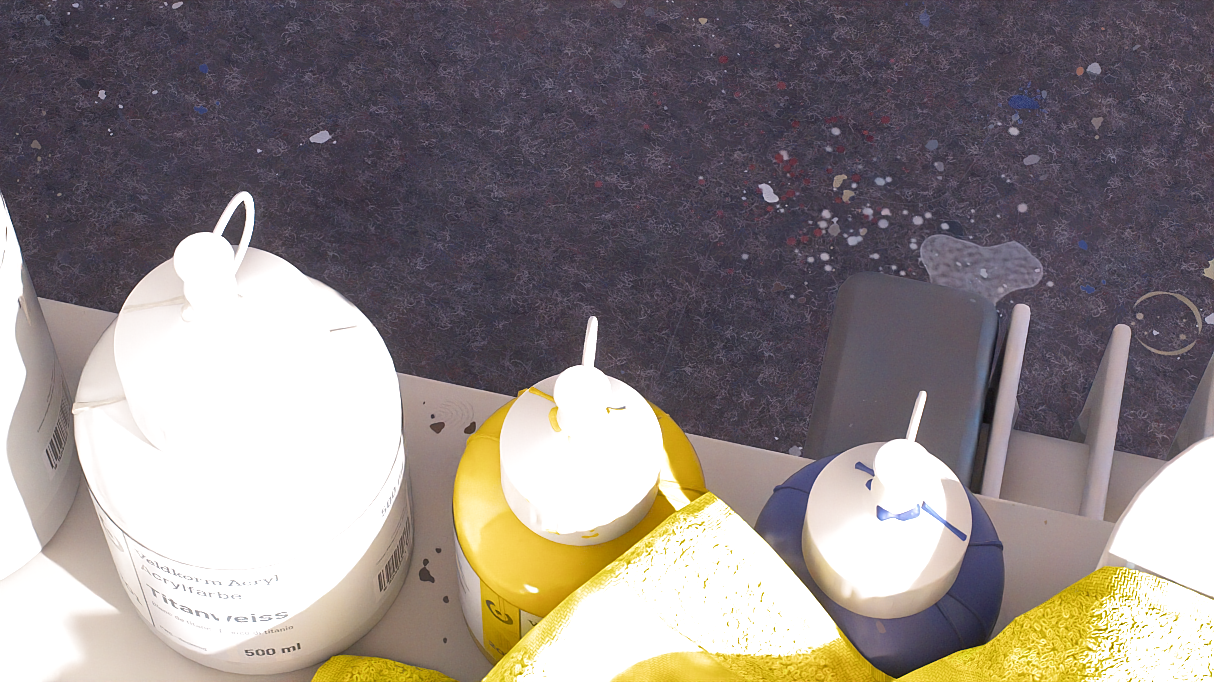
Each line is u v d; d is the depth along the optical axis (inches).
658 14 77.67
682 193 74.77
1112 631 25.82
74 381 32.62
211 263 25.80
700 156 75.36
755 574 27.40
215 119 75.68
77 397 28.44
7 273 27.52
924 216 74.54
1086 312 73.17
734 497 32.03
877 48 77.22
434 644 31.07
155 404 26.77
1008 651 26.37
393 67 76.62
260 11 77.47
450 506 31.91
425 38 77.12
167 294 27.00
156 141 75.29
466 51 76.93
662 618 27.48
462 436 32.36
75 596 31.28
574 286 73.28
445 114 75.89
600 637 27.49
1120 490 45.26
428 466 32.16
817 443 44.73
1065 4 78.08
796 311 73.03
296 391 26.89
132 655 30.94
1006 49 77.28
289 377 26.86
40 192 74.43
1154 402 71.88
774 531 28.56
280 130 75.54
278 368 26.80
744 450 32.33
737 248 73.95
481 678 30.87
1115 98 76.53
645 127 75.77
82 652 30.95
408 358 72.13
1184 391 72.05
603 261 73.68
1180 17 77.92
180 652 30.73
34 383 29.16
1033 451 45.57
